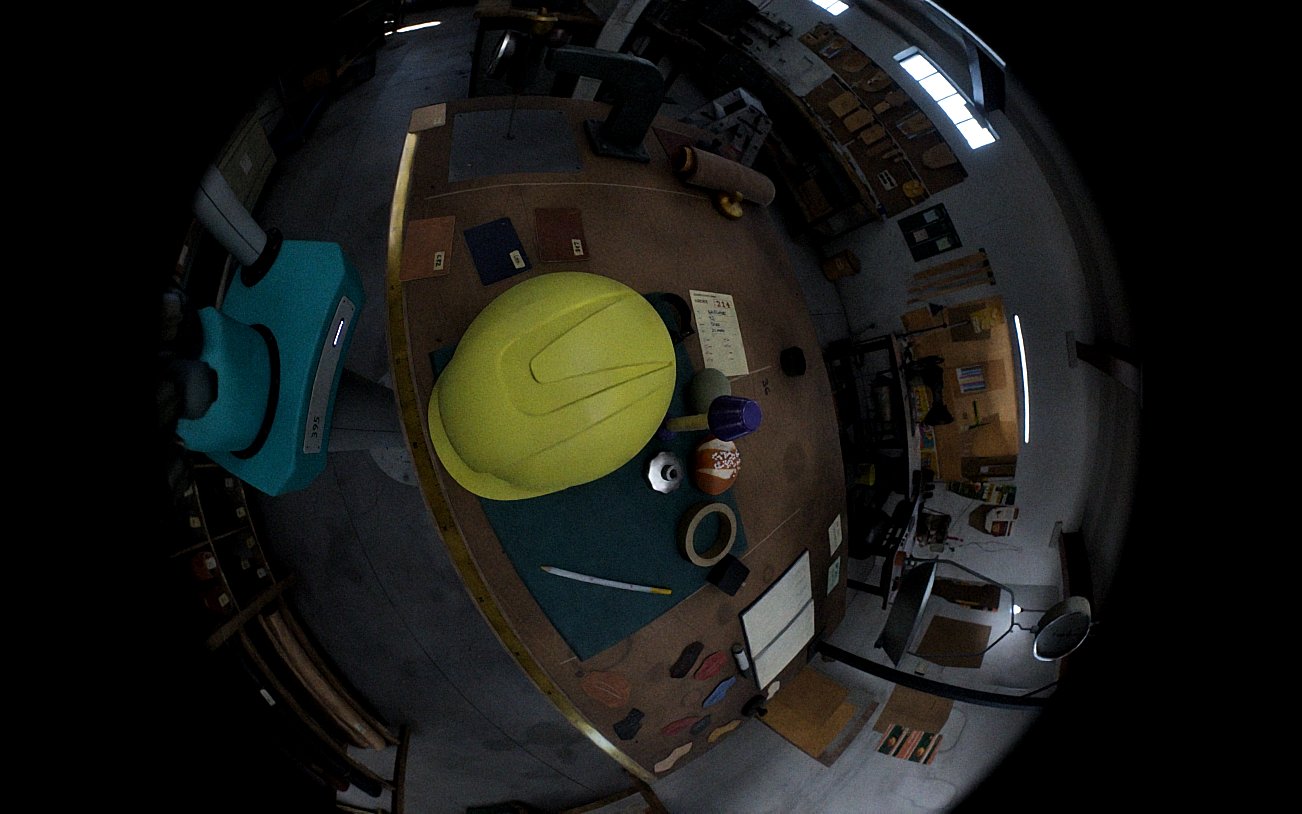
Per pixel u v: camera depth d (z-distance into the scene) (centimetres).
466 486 26.8
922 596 27.4
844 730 95.1
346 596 59.6
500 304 18.3
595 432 19.0
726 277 48.5
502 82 71.6
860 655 167.5
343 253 17.7
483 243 29.5
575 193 36.0
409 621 73.4
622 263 38.7
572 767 85.9
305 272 14.1
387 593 71.4
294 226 46.9
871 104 111.1
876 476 251.8
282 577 39.3
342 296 18.5
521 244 31.9
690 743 36.1
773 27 107.8
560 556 31.2
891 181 150.7
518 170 31.7
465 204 28.2
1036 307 65.2
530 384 16.5
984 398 140.0
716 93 204.4
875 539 160.2
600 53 18.2
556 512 31.7
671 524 38.6
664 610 36.8
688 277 44.2
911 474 144.6
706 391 37.2
